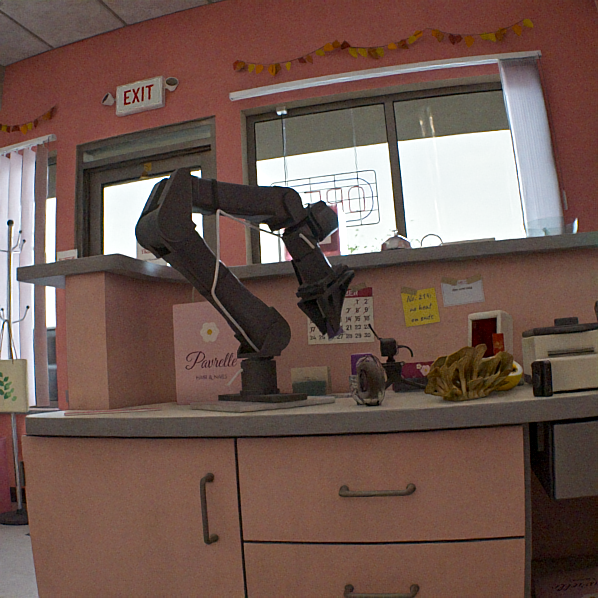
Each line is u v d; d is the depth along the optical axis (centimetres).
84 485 96.3
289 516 86.7
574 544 117.3
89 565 95.0
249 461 89.0
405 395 110.0
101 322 115.9
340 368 134.9
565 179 292.9
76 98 378.9
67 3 334.7
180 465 91.9
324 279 113.7
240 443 89.7
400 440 83.4
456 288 129.4
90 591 94.6
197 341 122.3
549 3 301.2
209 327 121.7
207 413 95.2
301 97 335.6
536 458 92.9
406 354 131.2
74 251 367.0
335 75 321.0
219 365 120.4
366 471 84.3
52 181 653.5
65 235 370.4
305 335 137.7
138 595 92.1
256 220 111.8
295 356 137.9
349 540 84.0
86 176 377.3
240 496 89.0
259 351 106.6
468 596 78.6
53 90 385.4
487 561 78.5
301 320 138.2
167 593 90.8
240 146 342.9
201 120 354.1
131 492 93.9
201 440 91.4
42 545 97.9
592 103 291.4
